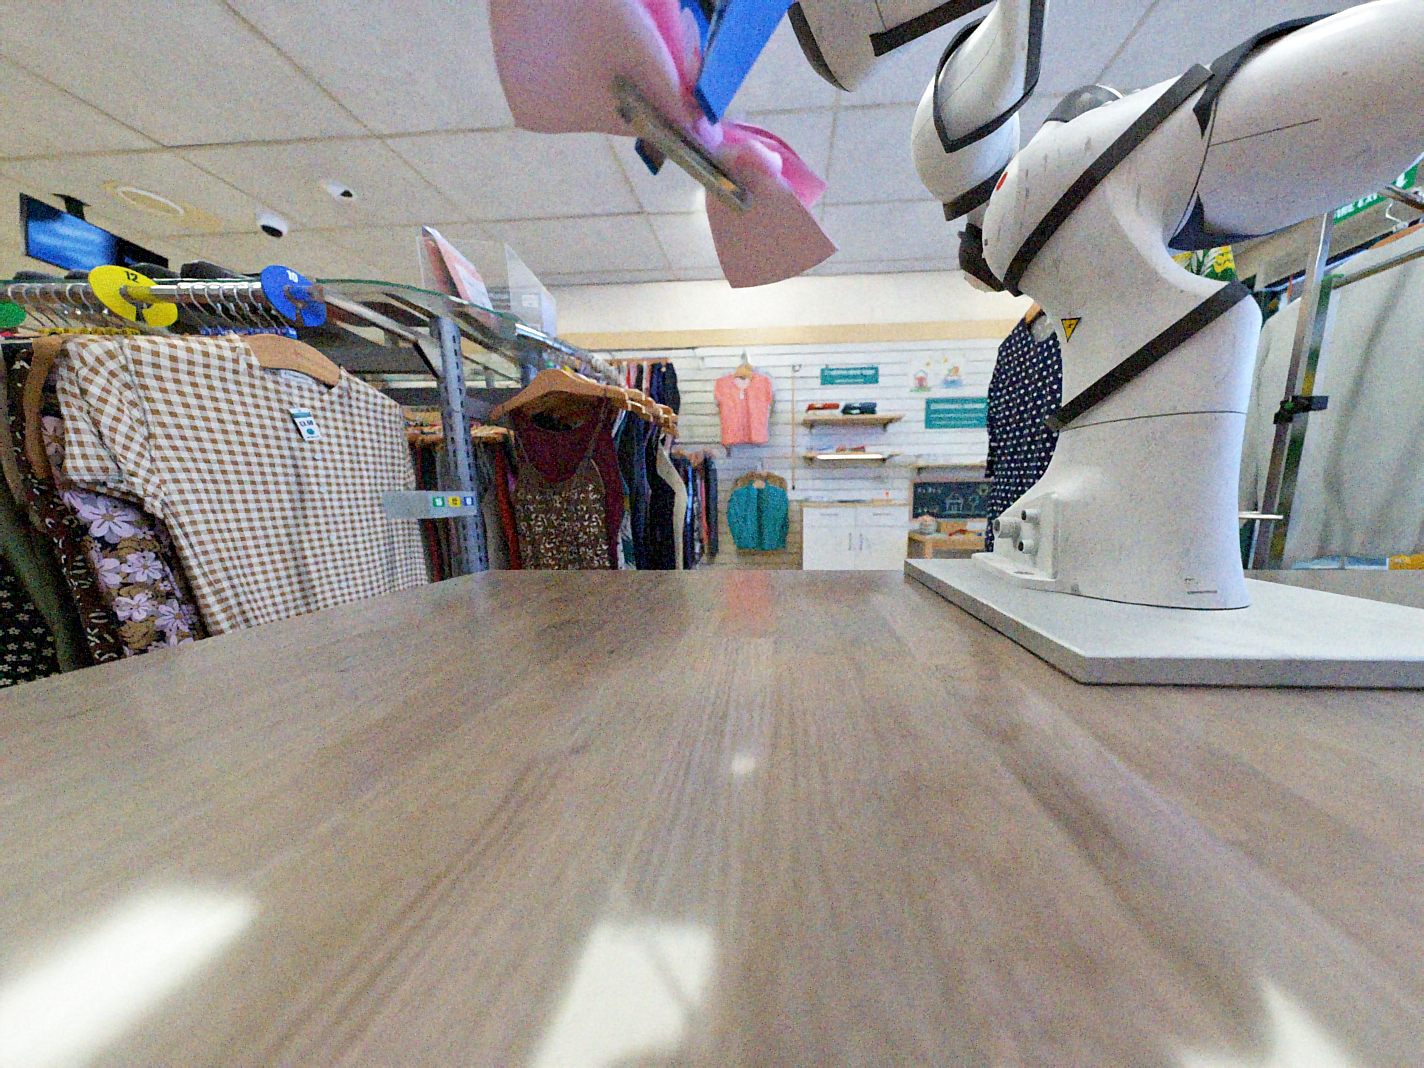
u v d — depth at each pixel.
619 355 3.303
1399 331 0.840
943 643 0.251
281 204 2.338
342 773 0.137
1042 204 0.289
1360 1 1.422
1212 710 0.171
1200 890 0.093
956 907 0.090
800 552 3.473
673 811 0.119
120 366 0.471
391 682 0.205
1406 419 0.829
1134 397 0.275
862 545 2.999
